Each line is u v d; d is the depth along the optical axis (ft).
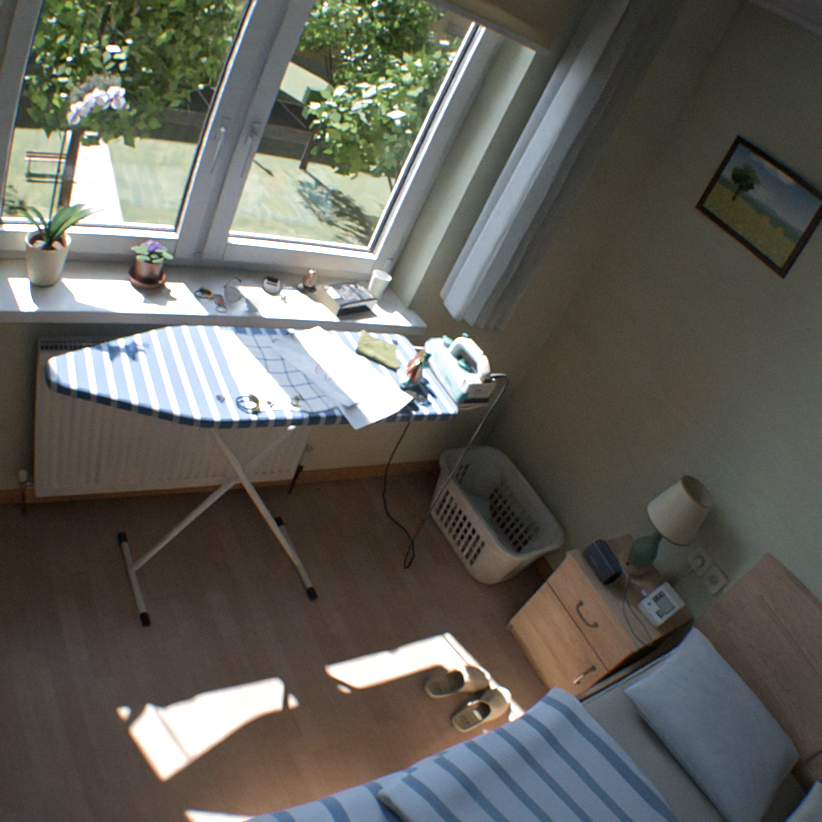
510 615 8.234
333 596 7.338
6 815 3.793
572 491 8.677
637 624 6.571
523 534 9.019
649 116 6.758
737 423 6.667
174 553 6.814
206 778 5.024
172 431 6.367
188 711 5.478
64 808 4.141
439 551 8.629
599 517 8.305
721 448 6.842
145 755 4.924
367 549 8.128
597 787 4.482
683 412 7.255
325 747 5.802
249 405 4.782
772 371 6.284
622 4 4.769
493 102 6.012
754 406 6.484
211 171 5.263
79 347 5.209
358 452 8.740
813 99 5.456
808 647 5.666
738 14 5.989
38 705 4.750
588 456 8.447
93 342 5.339
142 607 6.029
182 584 6.560
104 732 4.898
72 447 5.809
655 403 7.578
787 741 5.341
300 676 6.336
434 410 5.763
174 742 5.162
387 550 8.257
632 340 7.820
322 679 6.417
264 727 5.704
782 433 6.203
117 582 6.188
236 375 4.972
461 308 6.923
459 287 7.413
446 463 8.962
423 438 9.244
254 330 5.546
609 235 8.003
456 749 4.393
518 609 8.375
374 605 7.485
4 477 5.964
